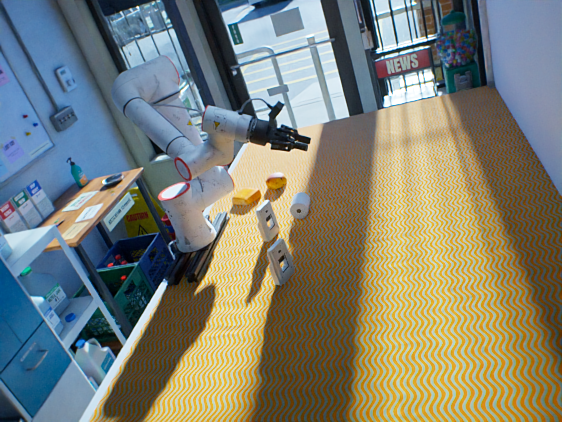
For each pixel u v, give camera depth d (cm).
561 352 102.8
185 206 170.2
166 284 171.5
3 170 266.2
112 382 135.5
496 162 176.8
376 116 250.5
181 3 323.4
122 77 159.9
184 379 128.3
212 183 176.7
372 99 337.7
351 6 309.5
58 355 197.2
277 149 139.3
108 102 367.4
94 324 280.4
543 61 141.5
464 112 222.8
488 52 232.9
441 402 101.0
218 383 123.6
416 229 155.7
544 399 95.1
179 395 123.9
